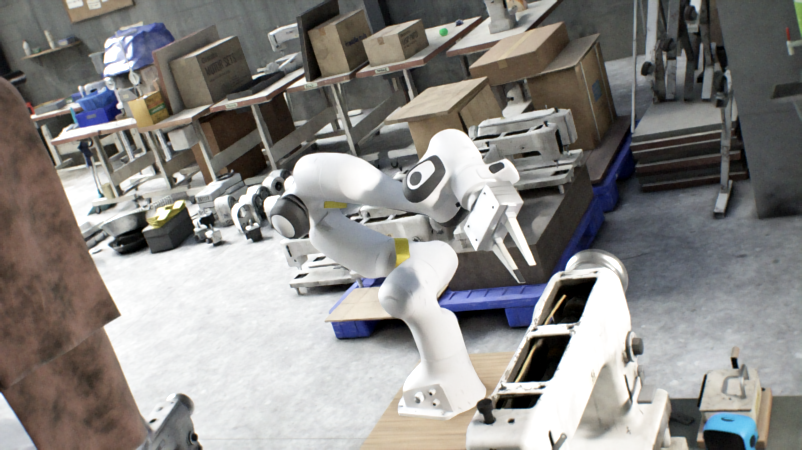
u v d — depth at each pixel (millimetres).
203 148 7561
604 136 5609
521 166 4787
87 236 7696
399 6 8752
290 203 2174
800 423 1730
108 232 7147
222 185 7235
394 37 6585
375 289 4563
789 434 1711
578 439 1488
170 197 7856
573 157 4670
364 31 7153
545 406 1171
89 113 8128
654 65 4779
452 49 6461
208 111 7364
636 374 1499
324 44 6869
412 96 6713
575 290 1512
